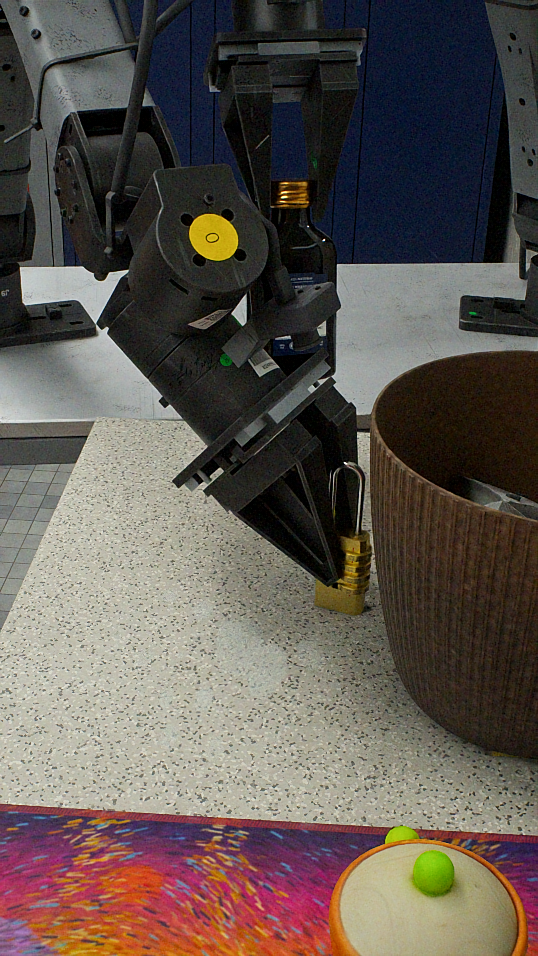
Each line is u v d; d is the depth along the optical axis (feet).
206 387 2.149
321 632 2.281
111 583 2.402
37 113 2.365
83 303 3.883
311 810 1.870
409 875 1.395
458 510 1.709
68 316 3.693
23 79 2.914
